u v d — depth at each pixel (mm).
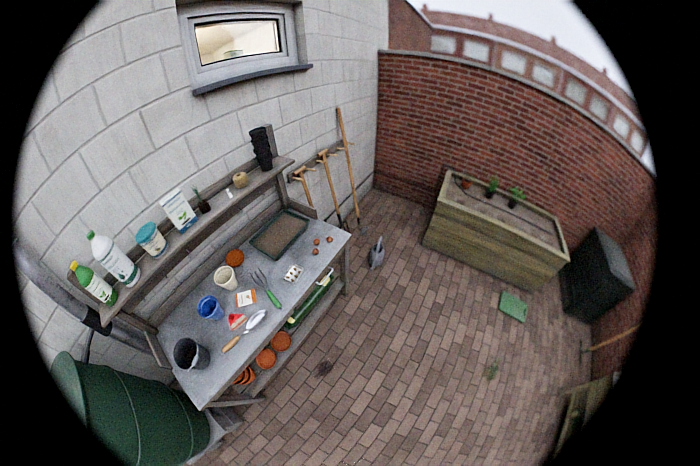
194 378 576
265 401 1083
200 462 526
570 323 1031
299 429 929
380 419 969
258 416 981
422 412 958
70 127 201
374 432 893
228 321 775
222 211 780
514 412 688
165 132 581
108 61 219
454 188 1889
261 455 722
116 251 419
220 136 825
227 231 1088
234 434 825
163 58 407
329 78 1274
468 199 1749
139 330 651
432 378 1150
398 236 2259
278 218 1263
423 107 1808
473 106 1472
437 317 1533
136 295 585
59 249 247
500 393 879
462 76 1343
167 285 803
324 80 1243
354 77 1514
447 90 1532
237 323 770
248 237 1191
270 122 1048
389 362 1306
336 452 784
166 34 350
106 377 264
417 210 2565
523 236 1270
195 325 772
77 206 316
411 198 2684
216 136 806
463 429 756
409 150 2253
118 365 486
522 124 1233
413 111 1905
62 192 240
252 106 897
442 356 1270
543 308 1305
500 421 684
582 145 826
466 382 1055
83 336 315
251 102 880
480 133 1597
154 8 227
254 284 961
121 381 324
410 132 2094
